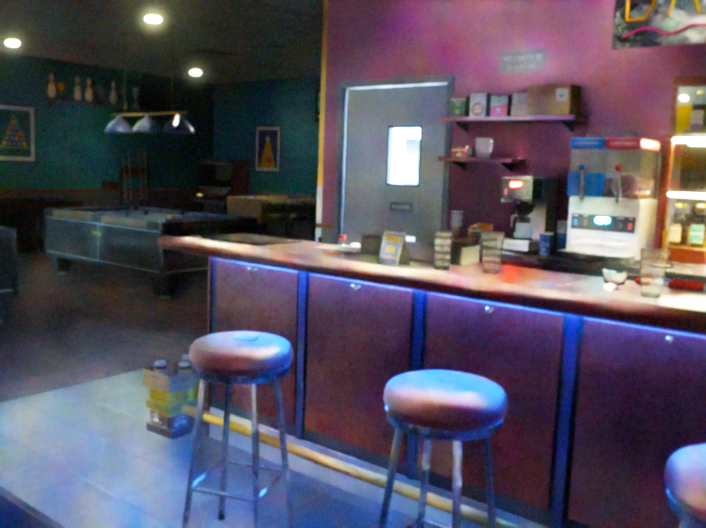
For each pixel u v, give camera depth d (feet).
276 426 11.021
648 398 7.425
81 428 12.175
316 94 38.049
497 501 8.690
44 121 34.998
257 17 23.461
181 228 23.773
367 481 9.098
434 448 9.168
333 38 19.413
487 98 16.184
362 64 18.874
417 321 9.147
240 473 10.640
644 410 7.461
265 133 40.703
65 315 20.896
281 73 37.470
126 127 27.562
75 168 36.581
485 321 8.554
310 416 10.503
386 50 18.359
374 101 18.842
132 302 23.184
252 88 41.094
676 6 13.929
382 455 9.755
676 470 5.116
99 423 12.439
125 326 19.794
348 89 19.352
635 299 6.975
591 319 7.741
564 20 15.393
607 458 7.752
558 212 15.839
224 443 8.949
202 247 10.233
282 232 40.538
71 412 12.925
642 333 7.410
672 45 14.058
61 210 26.979
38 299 23.100
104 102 37.459
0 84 33.119
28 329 19.029
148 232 23.727
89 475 10.374
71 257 26.893
